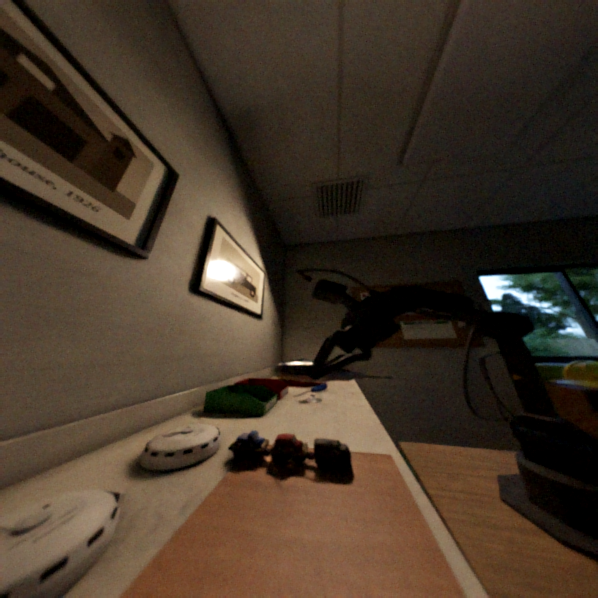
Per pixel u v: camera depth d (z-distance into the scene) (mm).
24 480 285
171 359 574
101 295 411
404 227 1896
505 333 429
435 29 722
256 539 193
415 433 1355
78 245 380
